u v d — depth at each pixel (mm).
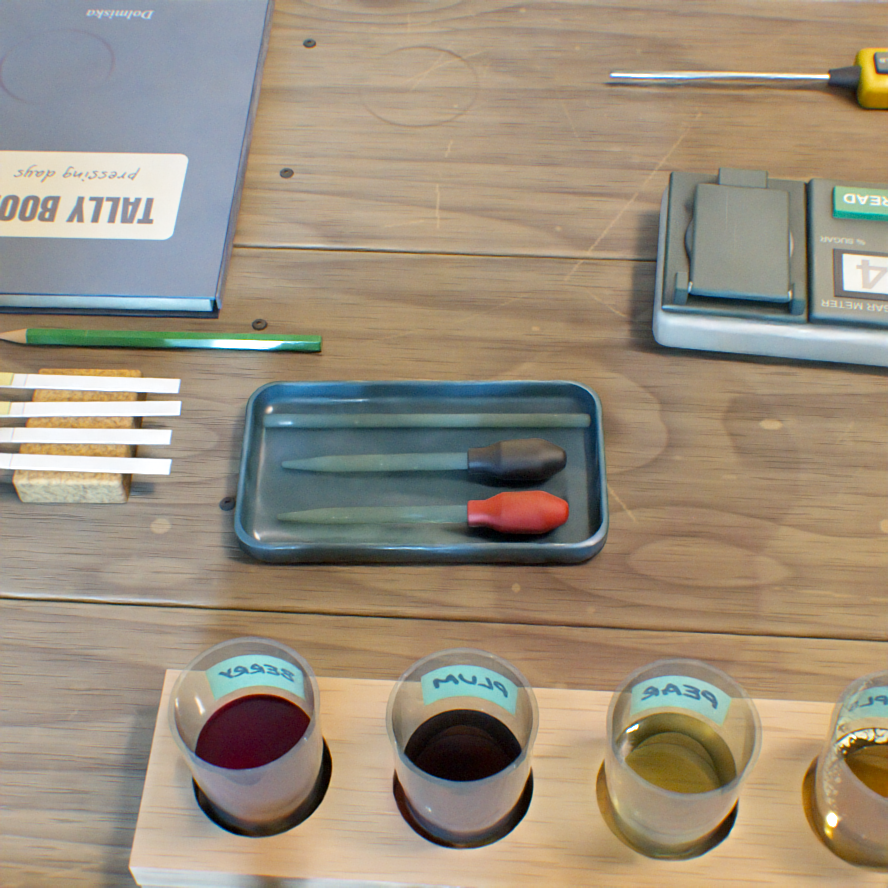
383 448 632
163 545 609
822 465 626
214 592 596
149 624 588
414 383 638
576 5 805
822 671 570
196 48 768
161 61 763
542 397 642
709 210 658
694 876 495
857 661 572
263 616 589
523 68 776
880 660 572
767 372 655
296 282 692
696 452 631
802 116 751
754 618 584
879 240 653
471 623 585
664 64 776
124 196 706
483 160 737
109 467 612
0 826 540
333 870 499
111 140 729
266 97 767
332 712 533
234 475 629
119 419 627
